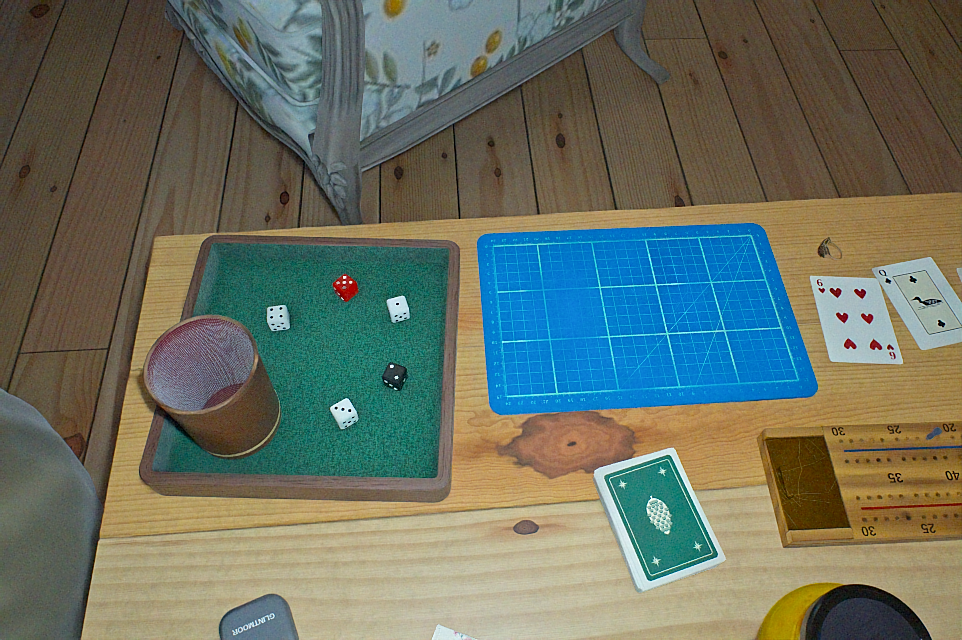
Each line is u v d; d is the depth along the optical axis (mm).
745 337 611
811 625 392
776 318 622
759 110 1386
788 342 610
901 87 1434
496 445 557
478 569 508
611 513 516
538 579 505
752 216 685
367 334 599
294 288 621
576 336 608
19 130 1315
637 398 579
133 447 549
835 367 600
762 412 577
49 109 1345
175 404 507
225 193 1245
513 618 491
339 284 605
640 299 629
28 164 1271
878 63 1471
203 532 518
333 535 518
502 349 600
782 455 538
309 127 934
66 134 1312
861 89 1427
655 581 491
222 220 1213
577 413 573
